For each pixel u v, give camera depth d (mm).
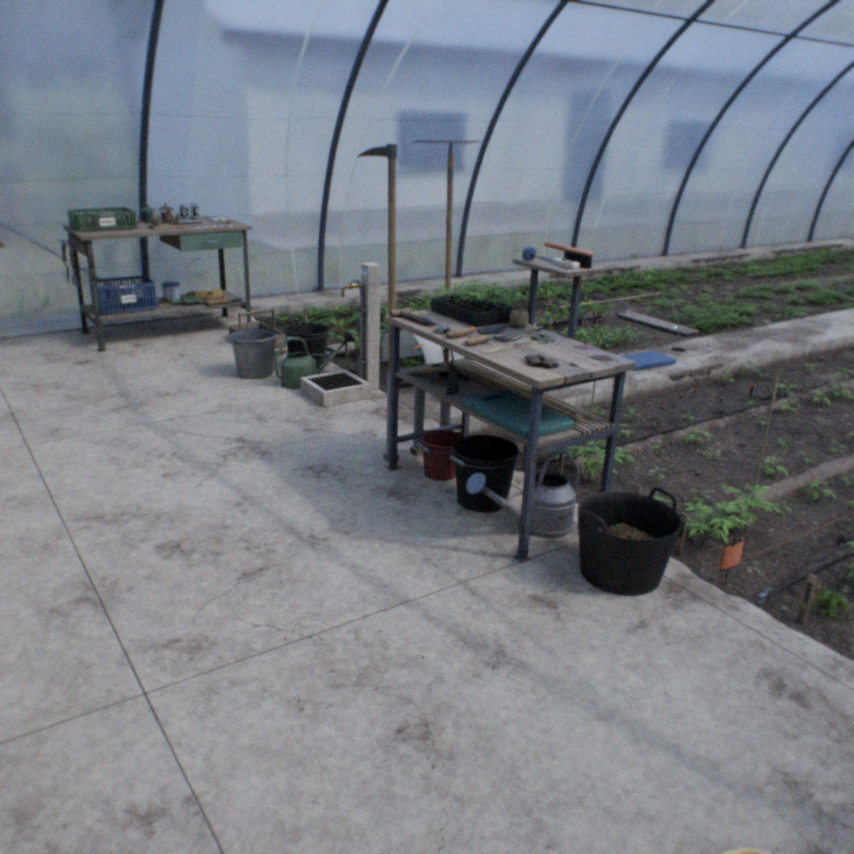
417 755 2165
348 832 1925
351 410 4597
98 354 5458
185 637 2611
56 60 5064
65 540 3156
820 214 11443
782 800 2048
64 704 2300
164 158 6007
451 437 3854
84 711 2277
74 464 3813
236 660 2513
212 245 5699
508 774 2111
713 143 9230
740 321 7198
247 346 4950
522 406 3203
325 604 2810
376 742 2205
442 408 4039
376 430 4327
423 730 2253
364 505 3514
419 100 6723
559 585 2966
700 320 6931
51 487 3581
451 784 2074
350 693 2387
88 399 4639
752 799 2049
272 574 2978
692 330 6814
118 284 5850
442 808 2001
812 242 11472
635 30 7036
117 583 2889
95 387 4835
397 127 6843
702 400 5317
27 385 4834
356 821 1956
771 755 2195
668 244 9780
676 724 2301
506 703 2366
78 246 5377
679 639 2678
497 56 6684
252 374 5044
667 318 7367
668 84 7993
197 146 6069
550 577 3015
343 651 2571
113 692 2355
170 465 3836
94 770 2076
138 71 5391
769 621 2789
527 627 2719
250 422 4380
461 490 3490
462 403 3315
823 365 6181
